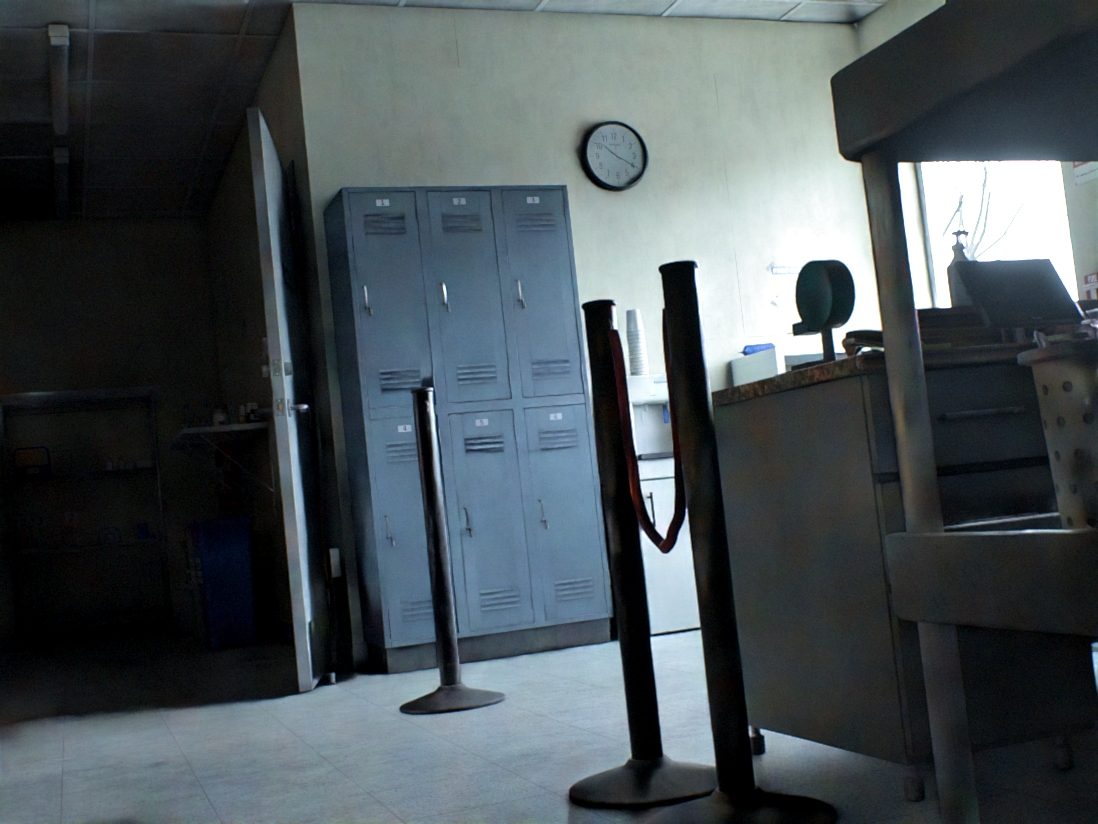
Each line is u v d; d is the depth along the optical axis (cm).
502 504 497.9
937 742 88.1
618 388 248.5
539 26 565.0
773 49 605.2
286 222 528.6
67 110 611.5
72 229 836.1
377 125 535.3
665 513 518.1
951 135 88.1
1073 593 72.9
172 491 841.7
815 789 235.8
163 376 846.8
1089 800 209.3
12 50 548.8
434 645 486.4
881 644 220.2
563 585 503.2
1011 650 223.1
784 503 246.5
